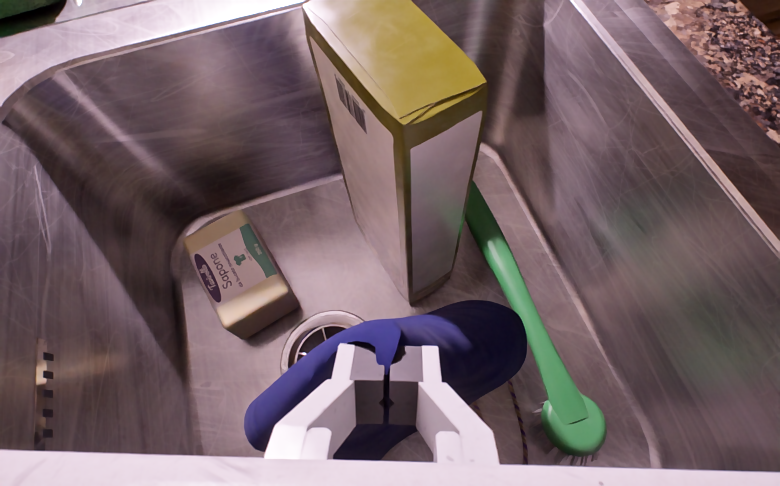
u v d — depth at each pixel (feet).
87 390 0.799
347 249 1.290
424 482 0.267
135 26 0.901
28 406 0.672
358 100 0.627
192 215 1.329
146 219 1.191
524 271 1.240
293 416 0.340
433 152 0.619
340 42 0.613
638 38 0.833
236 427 1.087
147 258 1.165
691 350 0.857
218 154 1.179
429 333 0.522
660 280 0.884
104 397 0.835
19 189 0.809
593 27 0.866
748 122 0.731
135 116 1.007
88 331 0.855
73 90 0.905
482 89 0.575
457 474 0.273
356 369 0.394
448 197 0.769
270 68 1.016
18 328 0.703
